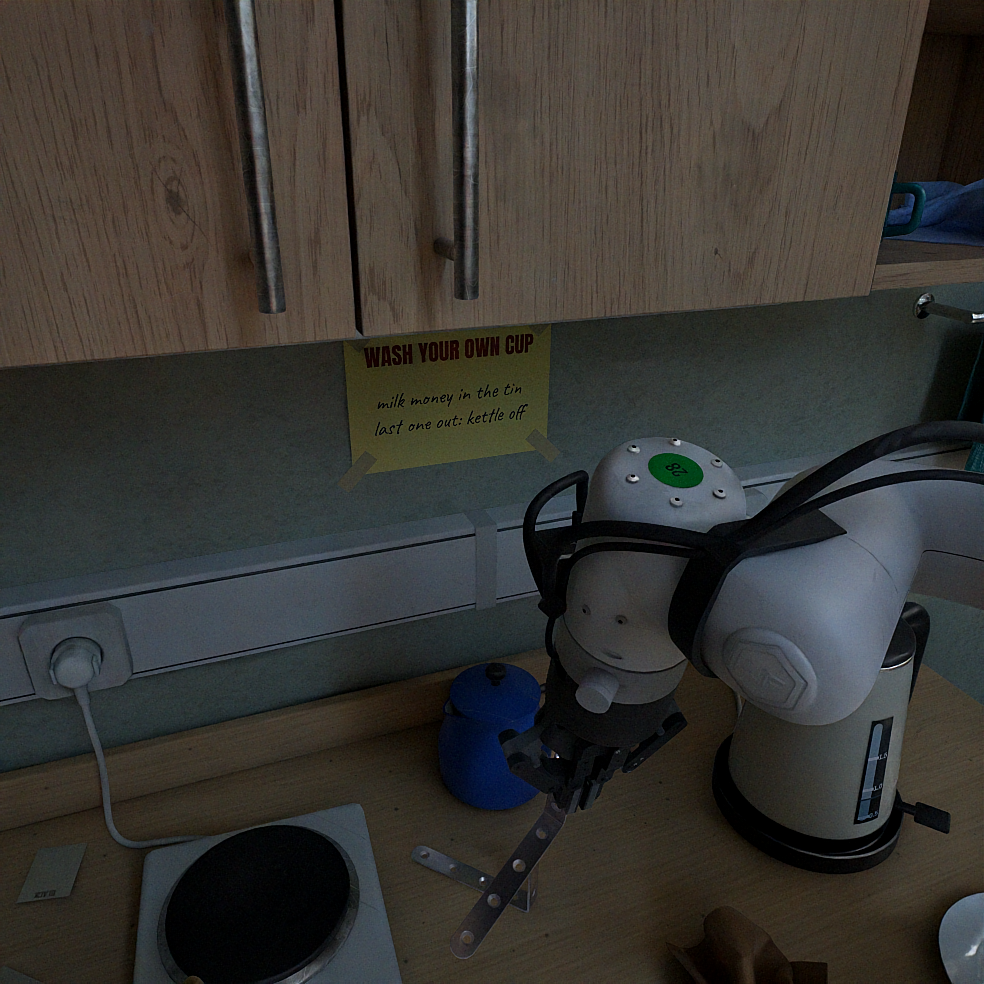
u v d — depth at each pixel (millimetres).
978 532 353
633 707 420
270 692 832
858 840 710
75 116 325
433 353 741
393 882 702
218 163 351
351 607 778
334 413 733
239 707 825
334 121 361
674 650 393
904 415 1013
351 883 628
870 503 352
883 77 457
